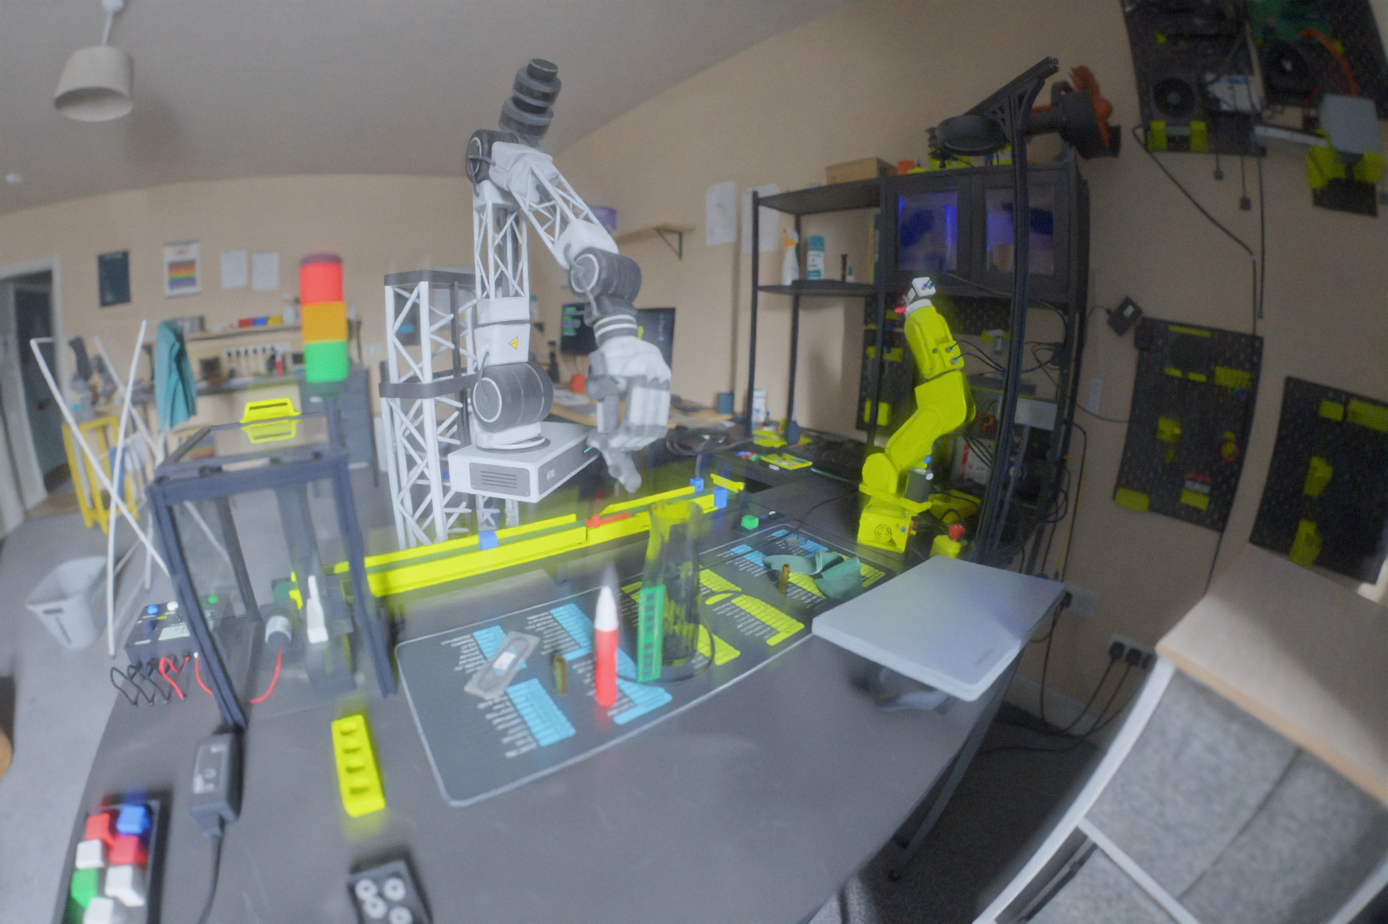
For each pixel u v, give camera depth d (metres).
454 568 0.702
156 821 0.258
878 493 0.965
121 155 1.828
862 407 1.699
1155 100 0.600
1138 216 0.788
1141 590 0.898
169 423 1.470
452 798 0.382
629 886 0.307
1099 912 0.214
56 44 0.741
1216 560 0.703
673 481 1.813
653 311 2.275
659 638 0.545
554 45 1.798
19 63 0.693
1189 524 0.777
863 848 0.317
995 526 0.950
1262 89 0.355
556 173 0.785
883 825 0.336
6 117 0.913
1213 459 0.706
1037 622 0.472
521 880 0.309
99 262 2.375
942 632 0.505
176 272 2.769
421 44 1.663
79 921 0.142
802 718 0.487
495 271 4.231
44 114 1.076
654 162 2.488
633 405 0.617
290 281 3.307
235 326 3.142
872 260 1.365
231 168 2.620
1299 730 0.099
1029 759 1.006
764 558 0.859
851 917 0.714
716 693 0.539
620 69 2.049
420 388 0.894
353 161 3.048
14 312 2.349
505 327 0.954
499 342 0.954
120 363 2.654
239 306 3.125
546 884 0.307
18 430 2.468
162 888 0.213
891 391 1.585
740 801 0.387
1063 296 0.850
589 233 0.671
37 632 1.267
